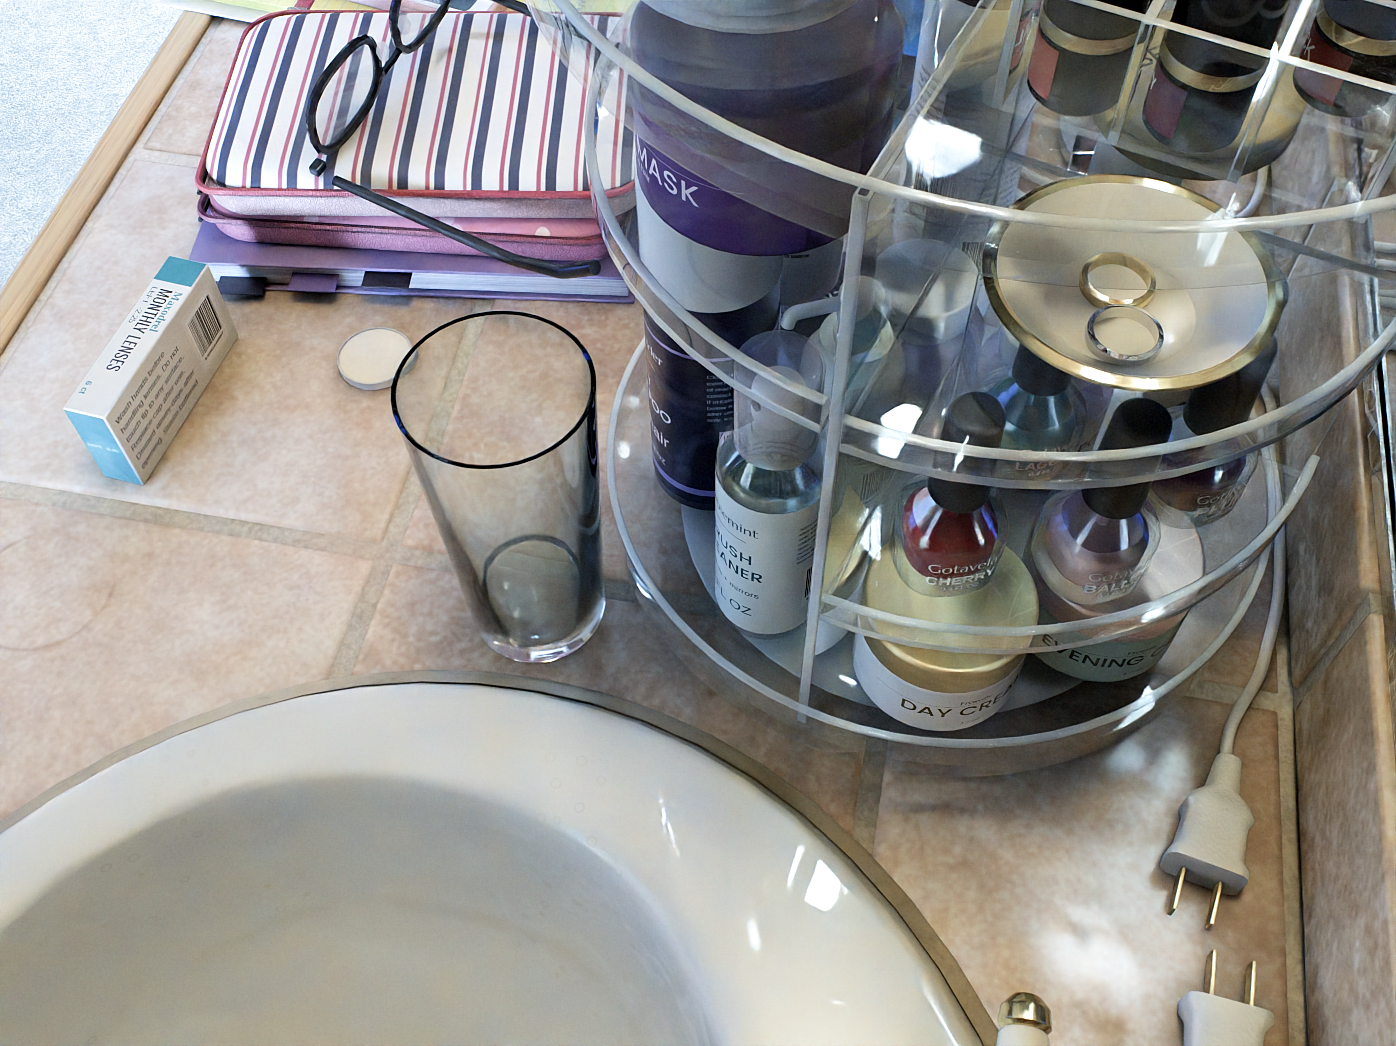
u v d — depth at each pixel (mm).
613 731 503
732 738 520
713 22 301
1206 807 484
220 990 553
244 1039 560
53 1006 504
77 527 576
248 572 563
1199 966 471
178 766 497
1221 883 477
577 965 539
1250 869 490
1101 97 291
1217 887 477
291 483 587
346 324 638
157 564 565
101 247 667
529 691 522
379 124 625
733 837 480
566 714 507
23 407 611
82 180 690
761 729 522
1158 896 485
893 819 501
